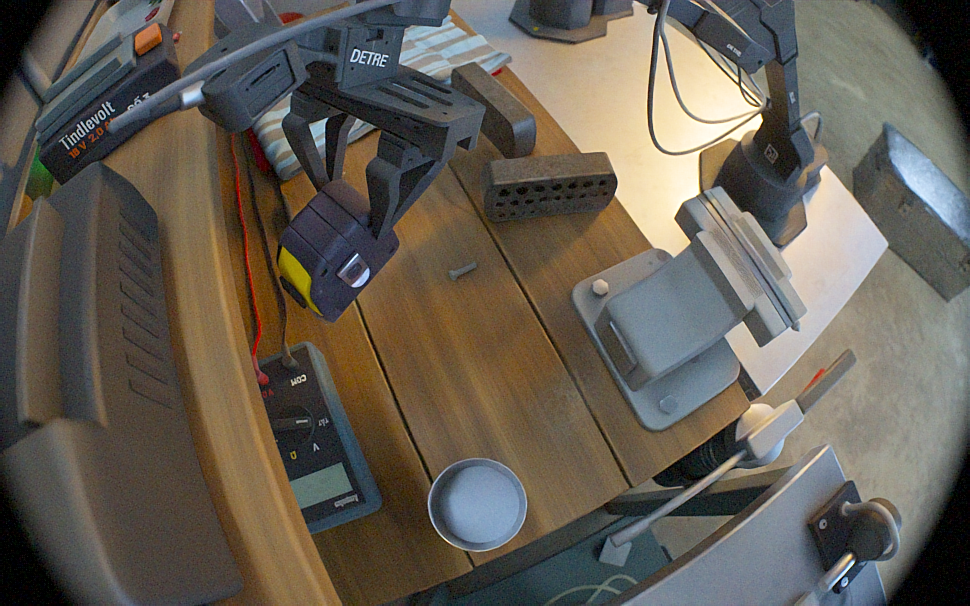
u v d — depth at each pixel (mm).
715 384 409
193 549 104
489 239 502
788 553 297
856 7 2713
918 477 988
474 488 387
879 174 1308
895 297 1319
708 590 292
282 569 128
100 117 197
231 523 135
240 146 582
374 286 479
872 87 1992
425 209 521
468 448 406
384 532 371
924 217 1173
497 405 423
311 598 124
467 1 882
